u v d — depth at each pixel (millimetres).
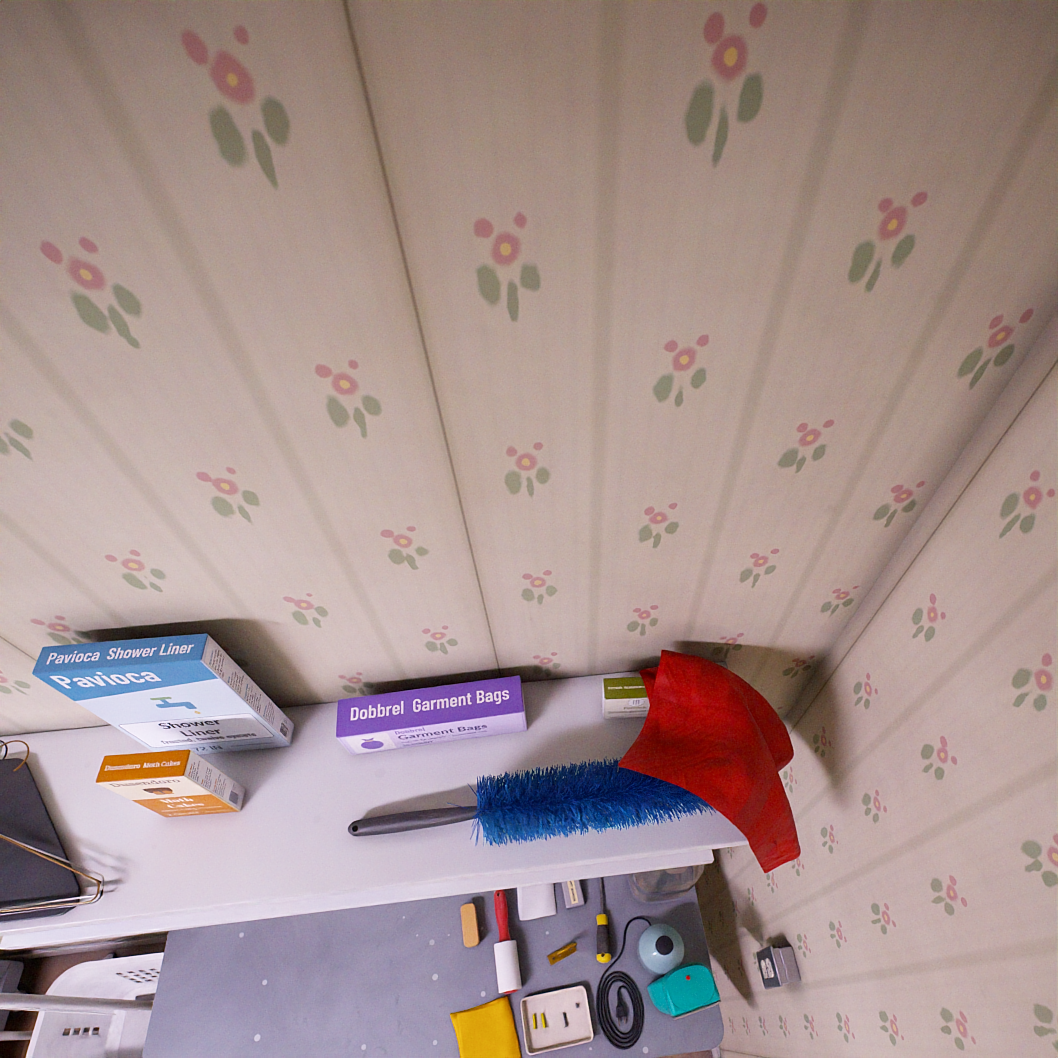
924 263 425
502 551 626
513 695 783
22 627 639
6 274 365
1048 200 400
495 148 342
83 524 532
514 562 643
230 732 760
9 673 704
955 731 634
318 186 347
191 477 504
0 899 703
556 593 697
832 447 559
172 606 638
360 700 780
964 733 621
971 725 609
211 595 631
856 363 487
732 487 587
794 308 442
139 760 663
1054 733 510
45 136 315
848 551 695
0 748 792
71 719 807
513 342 438
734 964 1605
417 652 767
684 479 571
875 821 813
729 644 843
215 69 302
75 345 405
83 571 580
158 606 635
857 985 913
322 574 623
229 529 557
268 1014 1343
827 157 364
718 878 1682
